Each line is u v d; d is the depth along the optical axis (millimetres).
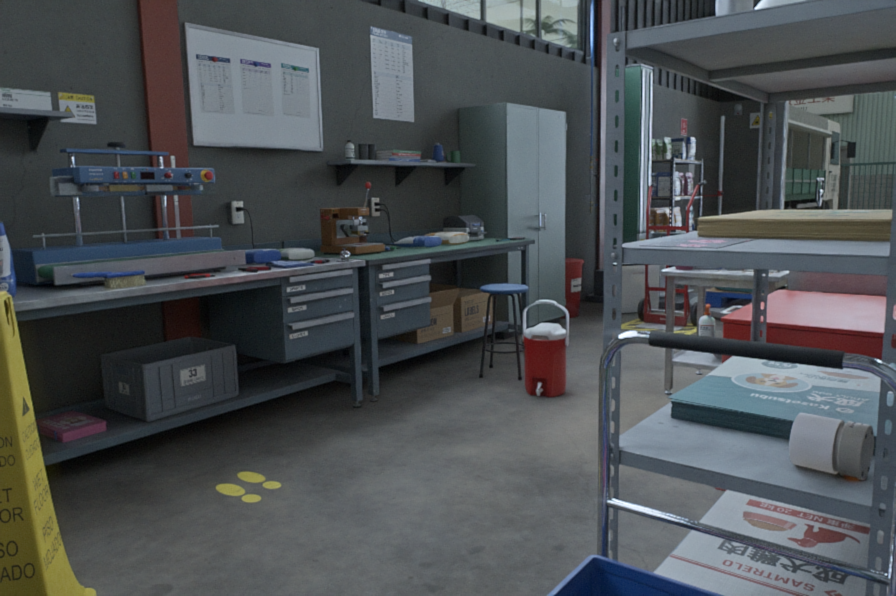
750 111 10088
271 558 2205
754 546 1191
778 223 1554
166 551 2263
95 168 2735
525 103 6154
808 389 1750
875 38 1478
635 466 1483
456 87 5372
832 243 1413
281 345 3344
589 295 7154
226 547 2280
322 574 2105
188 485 2782
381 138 4768
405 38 4879
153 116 3454
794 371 1923
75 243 3234
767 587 1660
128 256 3046
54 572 1787
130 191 2970
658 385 4056
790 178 11999
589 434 3265
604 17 7149
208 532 2386
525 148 5372
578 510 2490
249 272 3179
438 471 2868
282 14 4051
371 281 3760
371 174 4717
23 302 2388
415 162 4724
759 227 1580
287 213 4184
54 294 2564
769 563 1765
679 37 1315
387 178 4843
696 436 1571
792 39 1470
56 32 3104
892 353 1160
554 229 5814
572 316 6273
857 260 1178
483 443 3177
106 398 3233
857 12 1134
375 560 2179
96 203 3296
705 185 10047
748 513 2038
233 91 3813
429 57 5098
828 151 14611
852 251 1233
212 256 3163
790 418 1534
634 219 6952
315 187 4340
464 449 3108
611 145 1423
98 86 3264
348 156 4370
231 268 3380
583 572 1285
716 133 10262
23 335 3088
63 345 3225
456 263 5384
